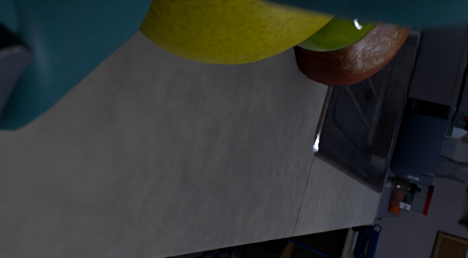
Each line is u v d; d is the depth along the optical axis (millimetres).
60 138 129
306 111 354
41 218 129
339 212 615
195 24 90
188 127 193
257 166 282
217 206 240
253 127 261
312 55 287
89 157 141
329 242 2677
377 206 1172
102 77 138
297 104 328
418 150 1170
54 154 128
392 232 2554
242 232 284
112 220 160
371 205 995
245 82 236
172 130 182
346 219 692
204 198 223
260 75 252
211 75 201
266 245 2366
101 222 154
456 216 2439
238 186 261
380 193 1134
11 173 116
